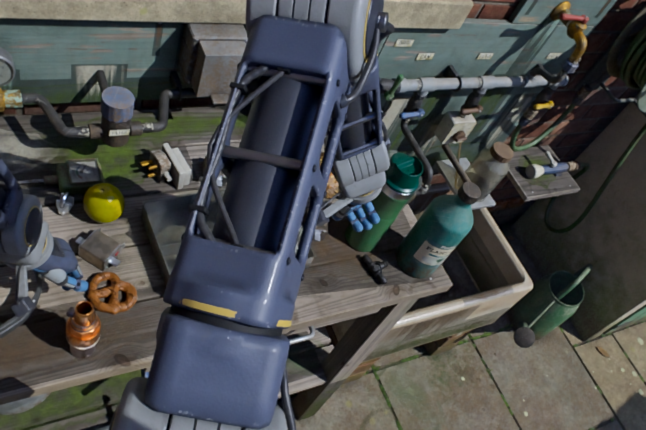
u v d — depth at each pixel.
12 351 0.878
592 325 2.404
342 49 0.439
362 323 1.429
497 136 1.951
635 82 1.806
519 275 1.874
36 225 0.692
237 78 0.440
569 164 2.100
